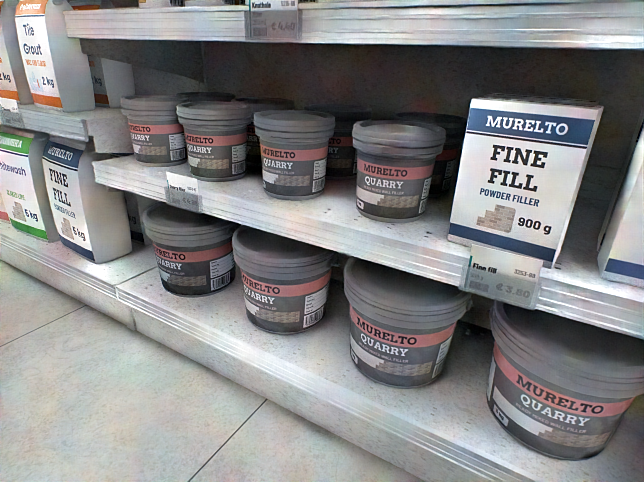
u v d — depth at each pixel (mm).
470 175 468
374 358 644
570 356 487
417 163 521
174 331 887
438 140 514
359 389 651
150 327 935
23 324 995
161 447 700
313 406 731
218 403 793
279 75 868
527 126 418
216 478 653
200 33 558
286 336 768
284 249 720
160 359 900
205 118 647
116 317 1004
